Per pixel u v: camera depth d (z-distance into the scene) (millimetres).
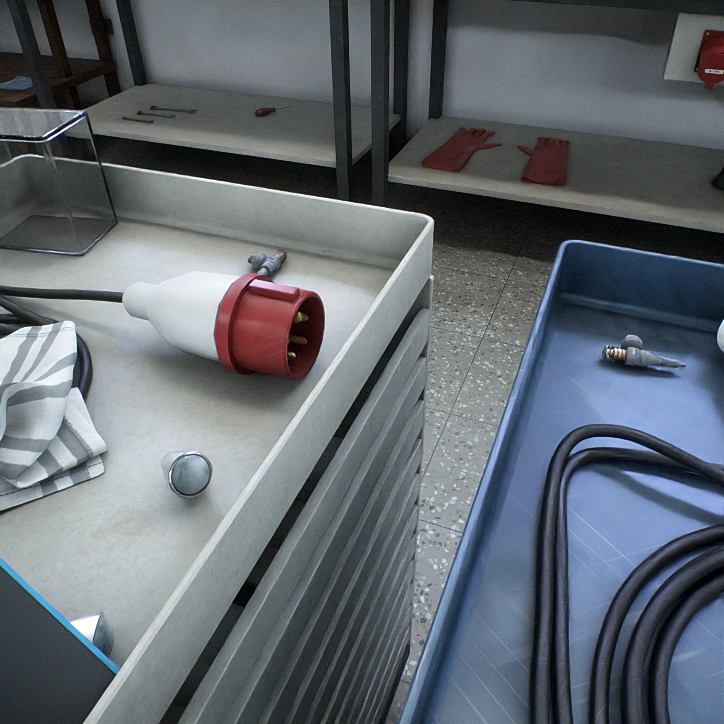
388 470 516
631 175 1893
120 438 366
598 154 2020
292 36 2388
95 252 532
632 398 383
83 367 405
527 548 304
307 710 447
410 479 604
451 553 1161
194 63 2610
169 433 368
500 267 1921
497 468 305
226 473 344
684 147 2058
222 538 260
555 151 2034
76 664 237
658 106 2064
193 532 315
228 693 304
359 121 2290
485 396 1483
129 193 569
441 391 1499
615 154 2019
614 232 2077
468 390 1500
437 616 230
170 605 235
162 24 2558
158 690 238
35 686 228
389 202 2274
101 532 316
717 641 267
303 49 2402
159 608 284
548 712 236
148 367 414
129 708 221
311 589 390
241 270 505
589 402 381
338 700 534
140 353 426
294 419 309
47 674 231
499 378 1531
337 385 349
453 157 2010
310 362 405
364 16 2246
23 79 2506
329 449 498
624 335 431
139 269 510
